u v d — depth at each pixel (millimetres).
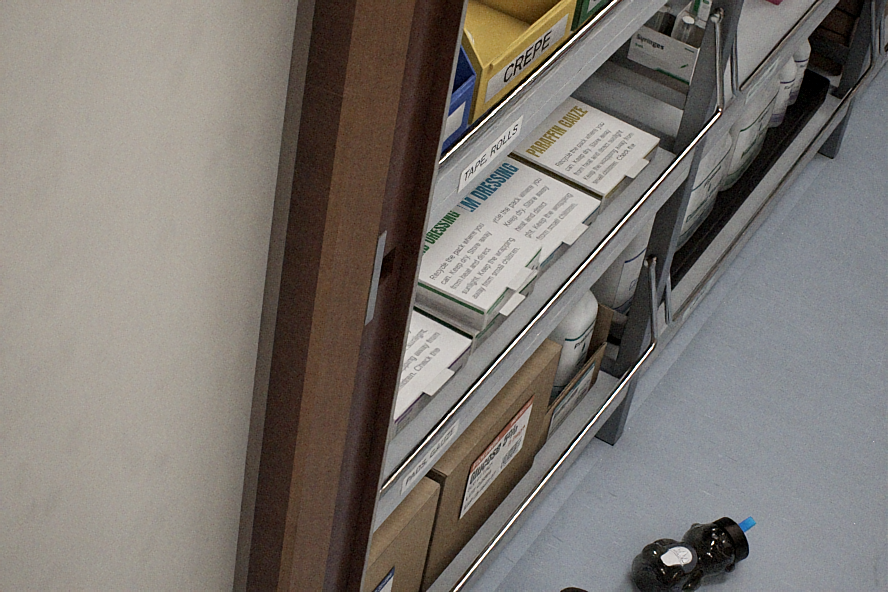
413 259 1388
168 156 1171
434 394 2027
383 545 2094
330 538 1530
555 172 2305
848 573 2609
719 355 2910
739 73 2577
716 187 2910
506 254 2124
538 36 1797
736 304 3005
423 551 2236
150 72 1106
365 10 1202
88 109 1062
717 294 3016
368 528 1570
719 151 2823
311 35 1237
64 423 1202
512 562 2545
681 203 2454
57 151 1052
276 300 1403
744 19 2683
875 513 2703
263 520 1523
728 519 2571
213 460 1445
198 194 1230
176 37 1114
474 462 2252
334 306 1360
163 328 1271
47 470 1208
